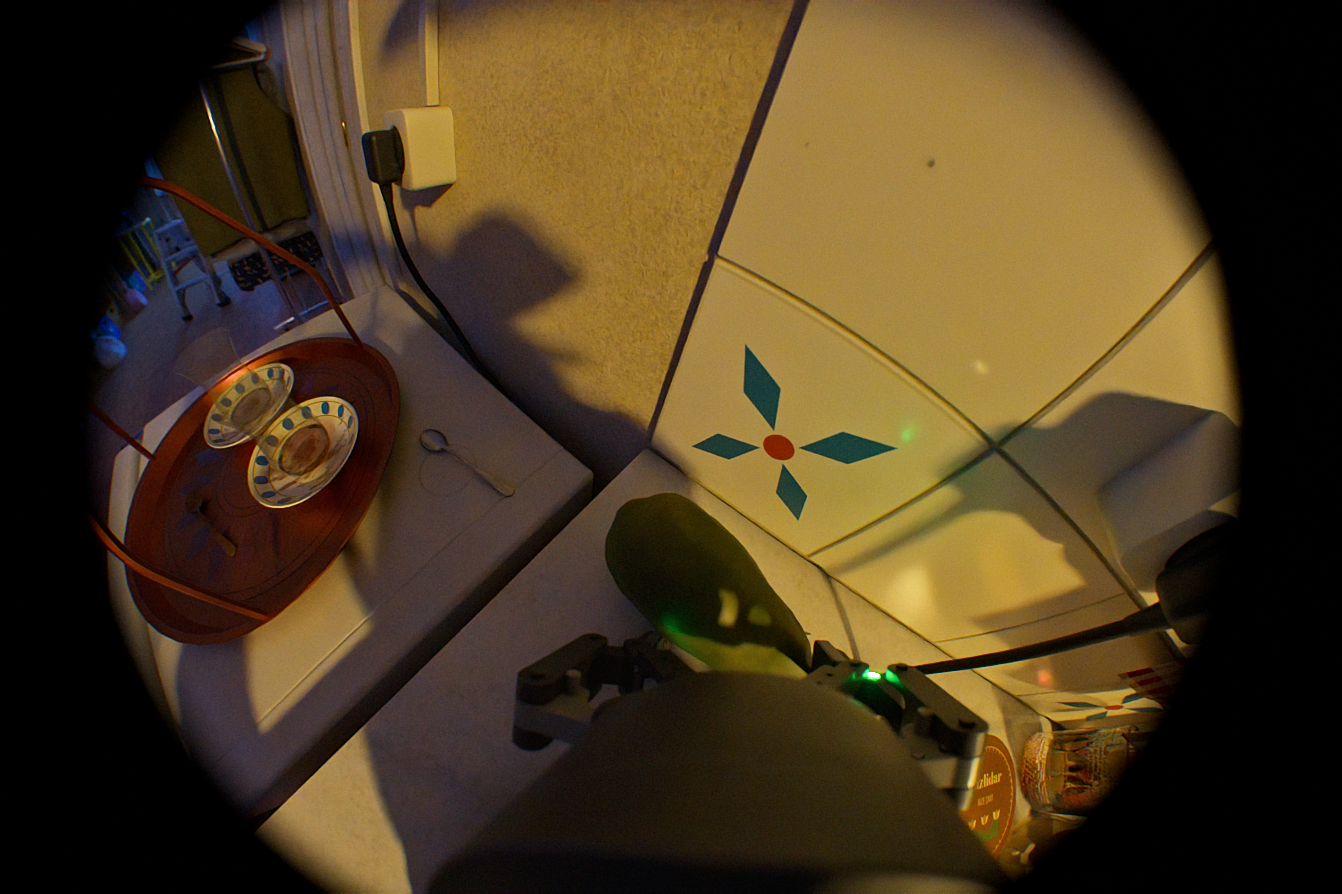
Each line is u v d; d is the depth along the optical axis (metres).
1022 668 0.127
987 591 0.124
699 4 0.060
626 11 0.070
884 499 0.142
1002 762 0.088
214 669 0.068
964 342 0.084
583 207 0.150
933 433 0.109
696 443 0.207
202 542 0.107
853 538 0.171
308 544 0.152
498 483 0.232
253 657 0.090
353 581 0.154
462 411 0.269
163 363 0.718
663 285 0.155
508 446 0.259
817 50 0.055
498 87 0.120
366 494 0.177
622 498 0.213
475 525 0.210
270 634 0.105
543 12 0.080
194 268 1.282
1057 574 0.090
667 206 0.126
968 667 0.099
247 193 0.436
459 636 0.132
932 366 0.096
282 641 0.107
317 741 0.083
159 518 0.090
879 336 0.104
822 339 0.119
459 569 0.187
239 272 0.694
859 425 0.130
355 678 0.117
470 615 0.203
